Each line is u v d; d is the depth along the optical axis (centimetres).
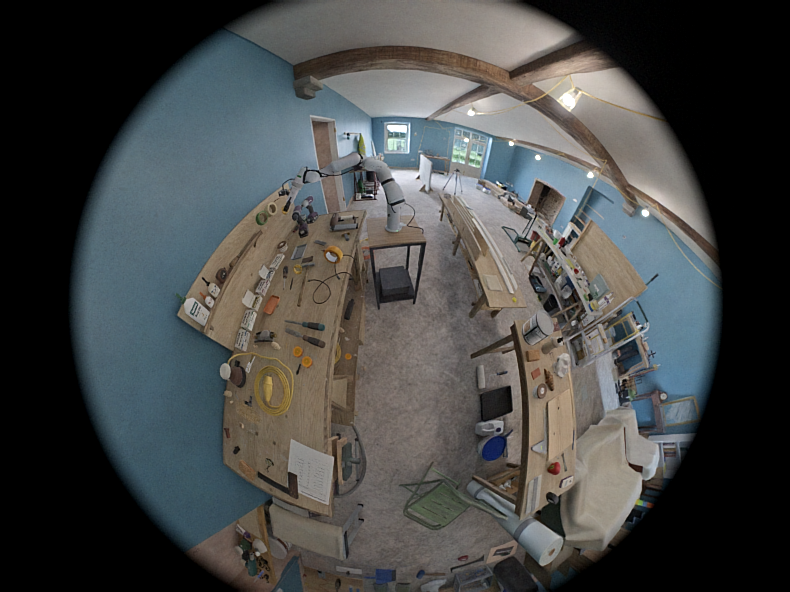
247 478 21.7
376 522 49.6
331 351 66.5
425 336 161.7
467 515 48.0
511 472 60.0
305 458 38.3
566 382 55.0
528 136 158.9
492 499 40.0
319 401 54.4
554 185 256.9
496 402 120.7
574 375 117.0
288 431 44.3
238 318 67.7
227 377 42.3
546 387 52.6
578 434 66.1
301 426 46.9
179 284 26.0
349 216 119.2
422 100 146.2
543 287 194.3
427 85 78.9
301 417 49.3
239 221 62.3
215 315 48.3
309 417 49.9
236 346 57.8
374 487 77.4
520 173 403.4
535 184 349.0
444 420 117.0
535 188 363.7
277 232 101.6
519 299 123.7
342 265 93.3
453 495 49.7
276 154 69.3
